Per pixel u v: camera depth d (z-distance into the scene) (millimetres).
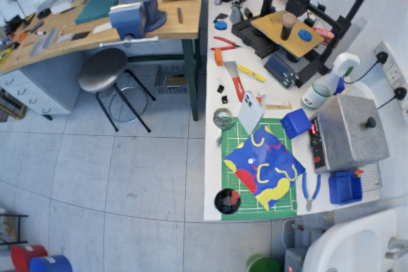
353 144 316
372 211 457
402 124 361
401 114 365
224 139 510
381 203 412
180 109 1397
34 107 1073
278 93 573
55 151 1258
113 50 866
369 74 505
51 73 931
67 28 614
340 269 400
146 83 1497
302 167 465
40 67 816
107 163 1232
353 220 367
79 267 911
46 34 618
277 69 561
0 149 1244
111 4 611
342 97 361
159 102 1422
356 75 584
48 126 1350
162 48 1411
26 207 1045
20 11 741
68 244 974
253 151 493
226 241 1040
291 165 468
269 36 560
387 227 325
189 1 634
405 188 325
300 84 557
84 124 1354
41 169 1190
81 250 968
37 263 716
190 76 854
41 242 945
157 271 953
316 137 461
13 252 671
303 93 576
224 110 533
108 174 1201
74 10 685
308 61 638
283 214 429
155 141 1299
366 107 353
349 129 329
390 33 353
